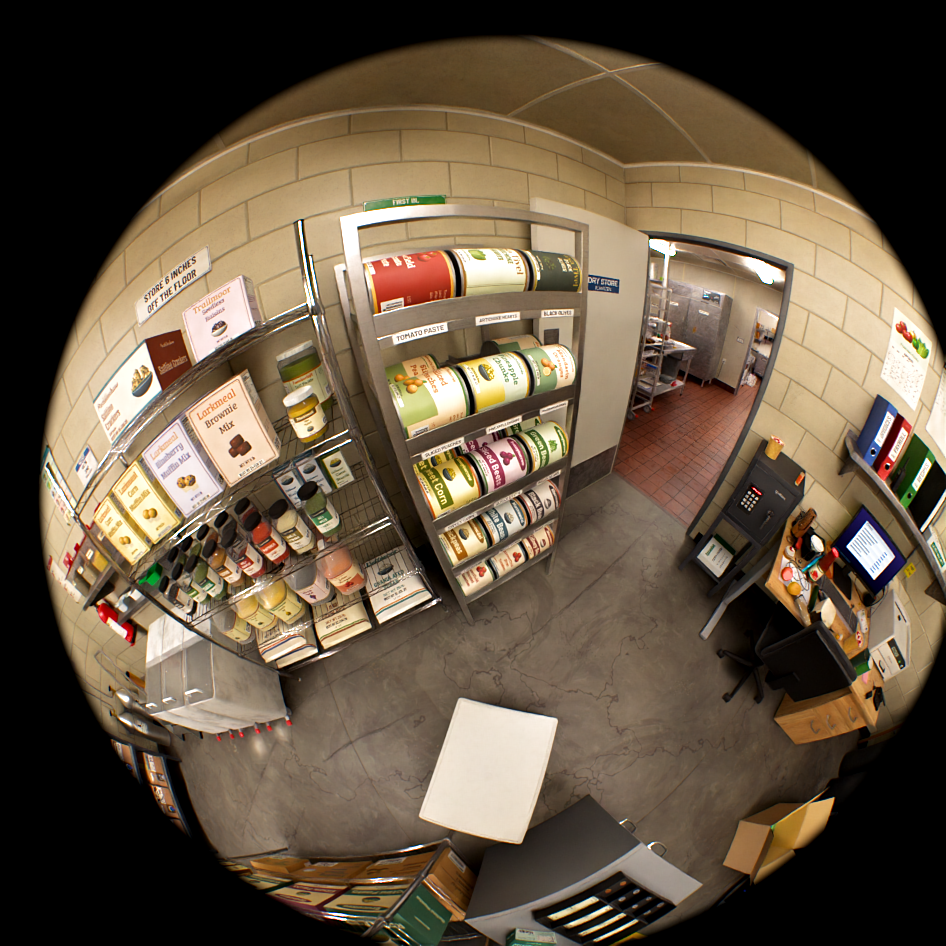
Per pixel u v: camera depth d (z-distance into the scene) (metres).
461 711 0.817
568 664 1.279
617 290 1.133
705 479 2.264
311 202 0.358
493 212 0.347
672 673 1.134
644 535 1.862
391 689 1.184
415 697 1.161
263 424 0.513
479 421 0.693
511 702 1.147
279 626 0.981
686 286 3.215
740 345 3.394
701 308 3.224
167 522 0.374
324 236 0.496
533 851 0.381
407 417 0.567
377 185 0.439
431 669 1.286
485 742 0.724
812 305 0.407
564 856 0.292
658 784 0.664
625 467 2.430
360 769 0.795
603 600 1.538
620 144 0.407
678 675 1.115
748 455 1.161
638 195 0.764
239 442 0.477
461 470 0.810
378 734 0.977
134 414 0.183
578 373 0.780
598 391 1.574
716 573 1.351
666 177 0.532
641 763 0.790
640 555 1.743
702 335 3.529
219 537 0.682
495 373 0.641
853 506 0.546
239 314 0.333
